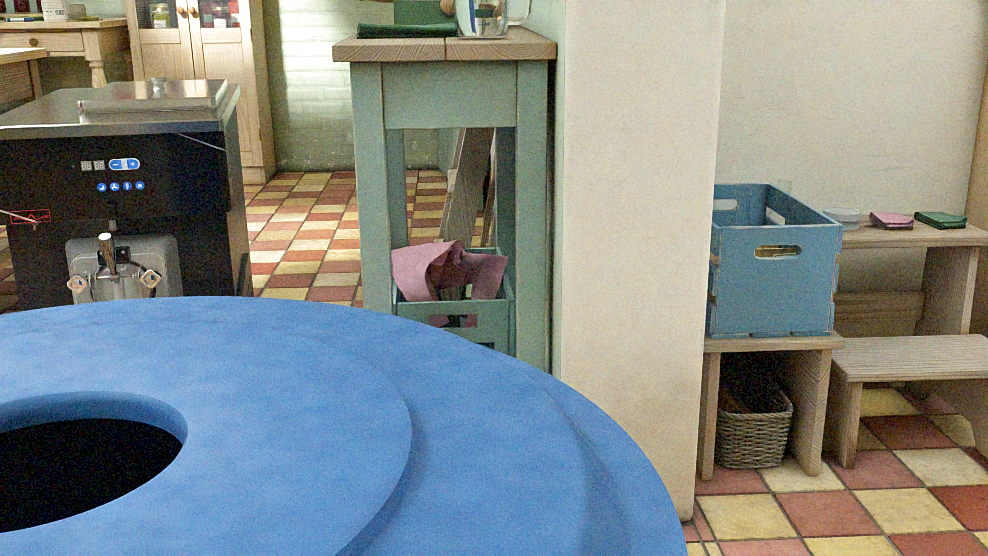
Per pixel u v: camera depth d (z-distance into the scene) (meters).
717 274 1.716
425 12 1.955
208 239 1.693
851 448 1.865
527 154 1.587
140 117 1.614
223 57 4.497
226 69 4.515
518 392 0.489
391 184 2.296
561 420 0.457
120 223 1.651
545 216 1.624
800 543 1.631
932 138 2.126
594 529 0.375
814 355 1.800
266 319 0.602
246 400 0.461
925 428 2.048
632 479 0.453
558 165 1.548
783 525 1.686
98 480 0.703
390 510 0.374
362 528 0.351
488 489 0.395
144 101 1.681
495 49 1.506
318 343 0.534
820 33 2.039
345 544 0.341
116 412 0.476
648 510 0.426
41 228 1.625
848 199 2.160
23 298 1.654
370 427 0.431
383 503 0.368
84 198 1.580
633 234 1.512
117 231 1.654
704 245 1.524
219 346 0.531
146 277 1.585
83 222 1.637
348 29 4.812
